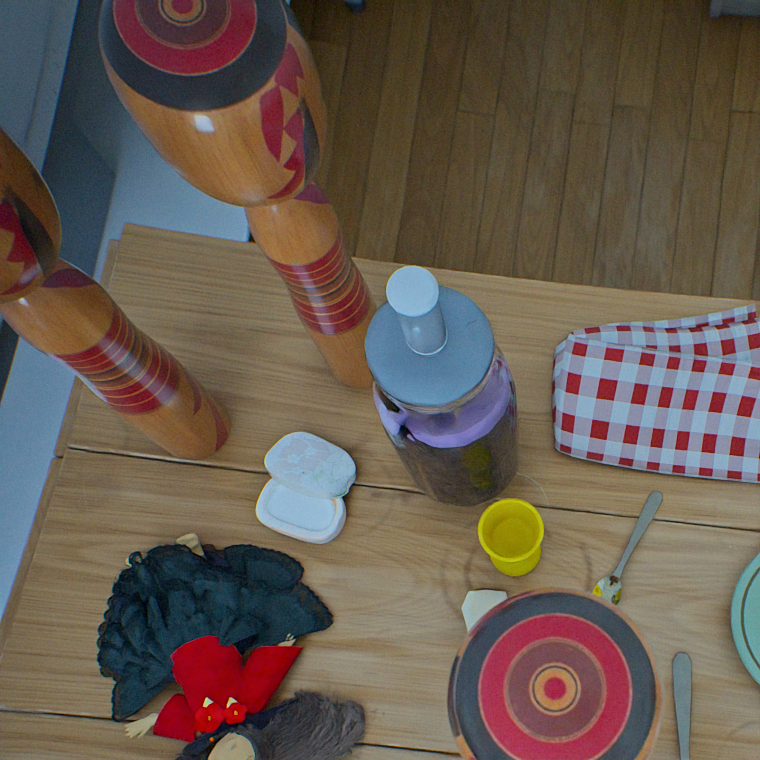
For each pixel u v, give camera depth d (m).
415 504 0.640
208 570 0.595
